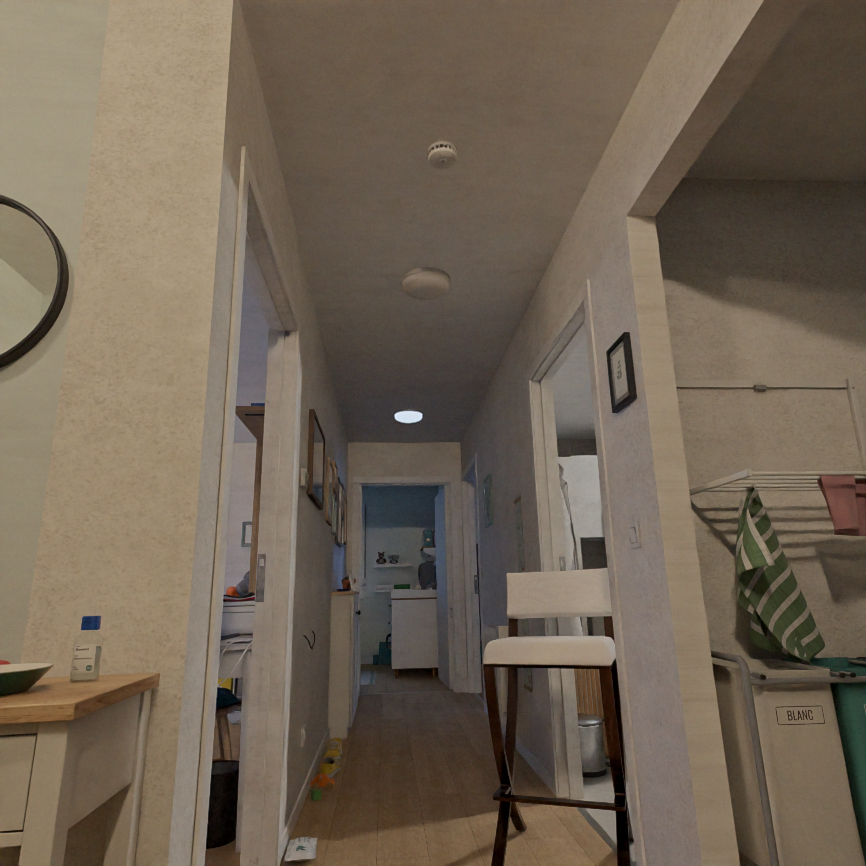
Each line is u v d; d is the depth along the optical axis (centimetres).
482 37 180.1
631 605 203.0
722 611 201.3
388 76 192.6
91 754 94.4
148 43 155.3
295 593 267.3
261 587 239.4
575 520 457.3
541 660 221.6
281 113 206.3
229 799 247.1
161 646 120.5
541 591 273.0
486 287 325.9
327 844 241.4
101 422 130.5
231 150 157.5
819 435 220.0
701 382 220.2
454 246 286.7
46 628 119.7
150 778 114.7
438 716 482.5
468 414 557.6
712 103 160.7
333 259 295.4
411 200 252.7
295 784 269.2
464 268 306.3
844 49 188.3
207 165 148.1
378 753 375.3
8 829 83.1
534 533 333.6
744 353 225.8
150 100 151.2
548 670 302.7
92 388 132.2
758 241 238.5
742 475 174.1
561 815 266.0
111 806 108.2
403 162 230.5
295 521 267.1
